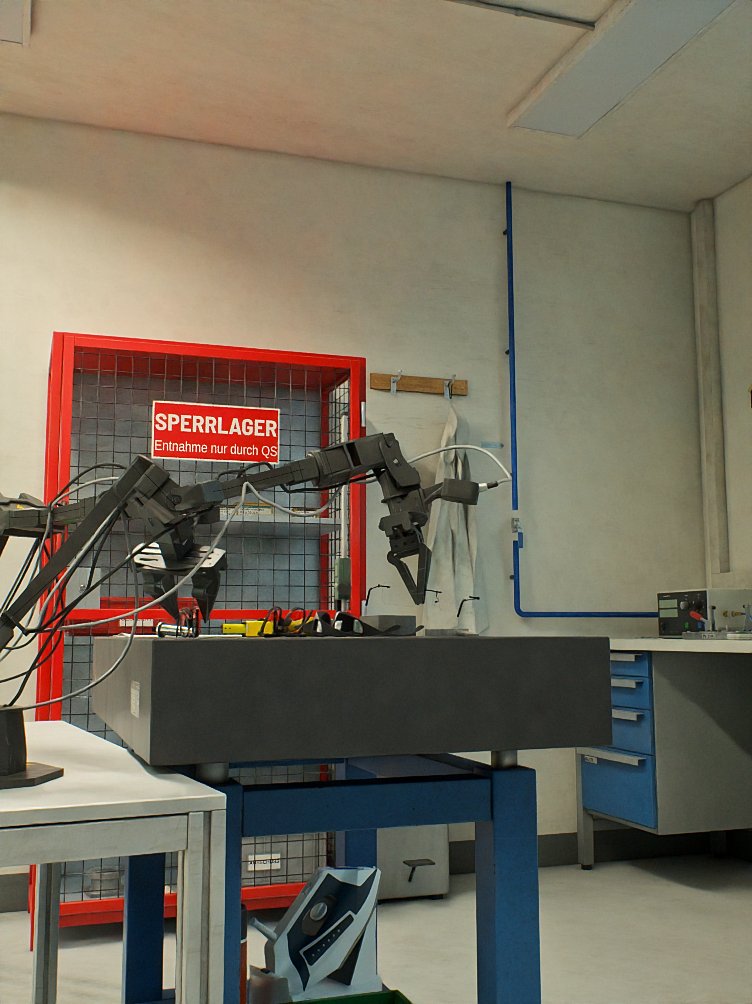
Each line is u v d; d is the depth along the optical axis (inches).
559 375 170.43
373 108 145.71
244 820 54.94
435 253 165.83
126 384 146.90
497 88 140.49
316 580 152.34
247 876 130.41
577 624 165.94
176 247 152.29
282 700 52.01
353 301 160.28
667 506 174.05
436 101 143.86
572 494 168.52
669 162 162.85
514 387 165.02
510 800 59.71
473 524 156.27
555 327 171.29
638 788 143.60
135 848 42.03
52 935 78.03
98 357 136.85
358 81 138.56
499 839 59.21
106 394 145.83
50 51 131.12
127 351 128.80
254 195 157.17
